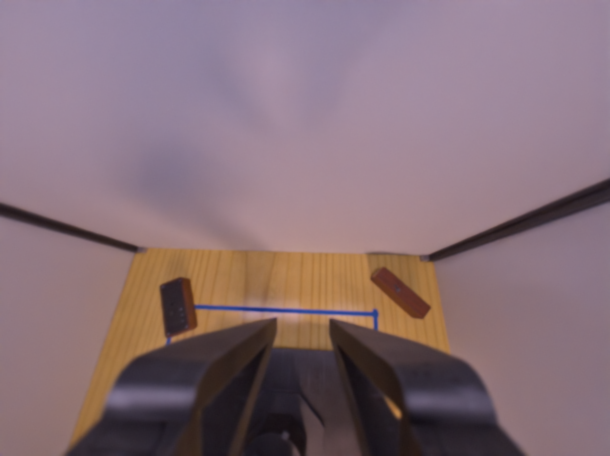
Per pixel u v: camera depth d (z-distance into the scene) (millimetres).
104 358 546
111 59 131
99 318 548
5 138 204
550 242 299
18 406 396
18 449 396
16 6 108
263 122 175
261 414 452
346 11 106
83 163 240
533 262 322
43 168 253
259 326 90
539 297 312
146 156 223
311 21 110
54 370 453
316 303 574
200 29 115
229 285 603
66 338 474
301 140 193
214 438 63
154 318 578
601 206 245
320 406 459
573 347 269
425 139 185
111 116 174
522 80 134
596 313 247
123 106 165
